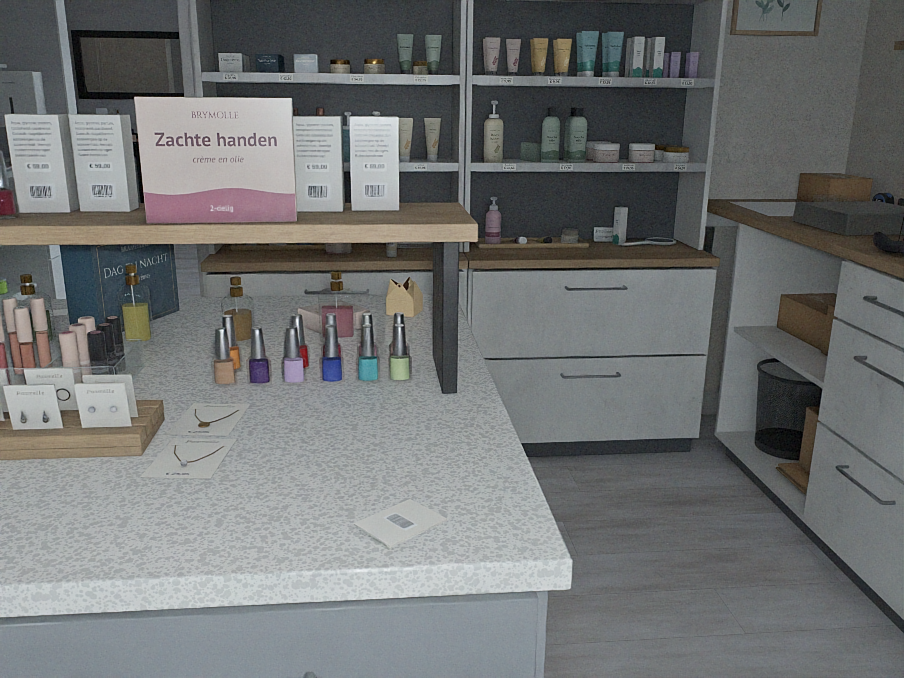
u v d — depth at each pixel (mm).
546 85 2671
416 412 968
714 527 2477
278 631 656
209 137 907
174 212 924
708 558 2310
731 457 2937
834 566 2276
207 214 930
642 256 2741
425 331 1303
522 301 2702
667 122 2970
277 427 920
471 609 668
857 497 2057
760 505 2615
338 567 648
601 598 2120
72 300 1235
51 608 629
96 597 630
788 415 2952
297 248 2791
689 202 2937
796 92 3022
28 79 4492
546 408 2824
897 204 2695
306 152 1011
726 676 1837
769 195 3127
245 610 651
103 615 643
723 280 3210
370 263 2614
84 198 1009
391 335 1279
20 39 4550
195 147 907
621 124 2955
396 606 660
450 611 666
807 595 2141
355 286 2632
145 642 647
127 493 765
